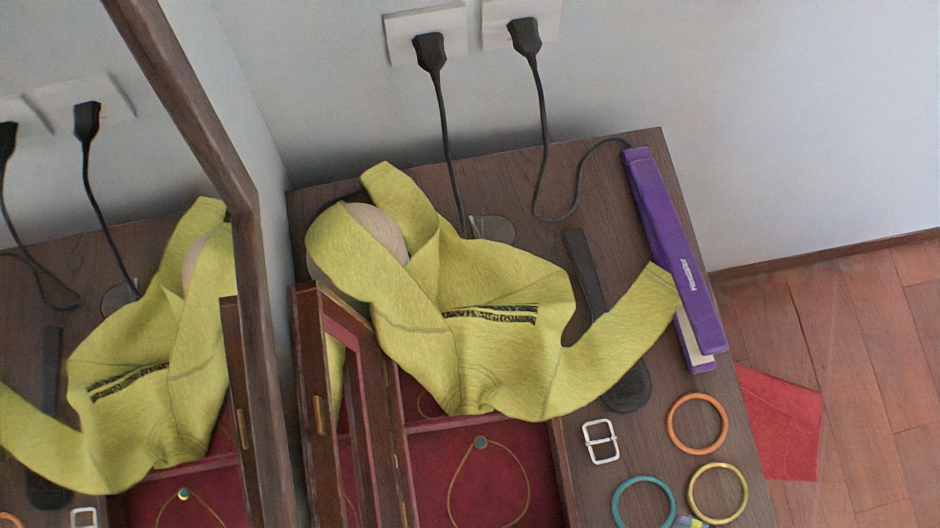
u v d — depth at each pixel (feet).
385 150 3.623
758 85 3.675
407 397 3.089
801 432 5.809
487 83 3.295
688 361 3.128
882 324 6.095
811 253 6.061
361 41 2.897
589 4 2.937
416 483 2.977
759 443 5.796
